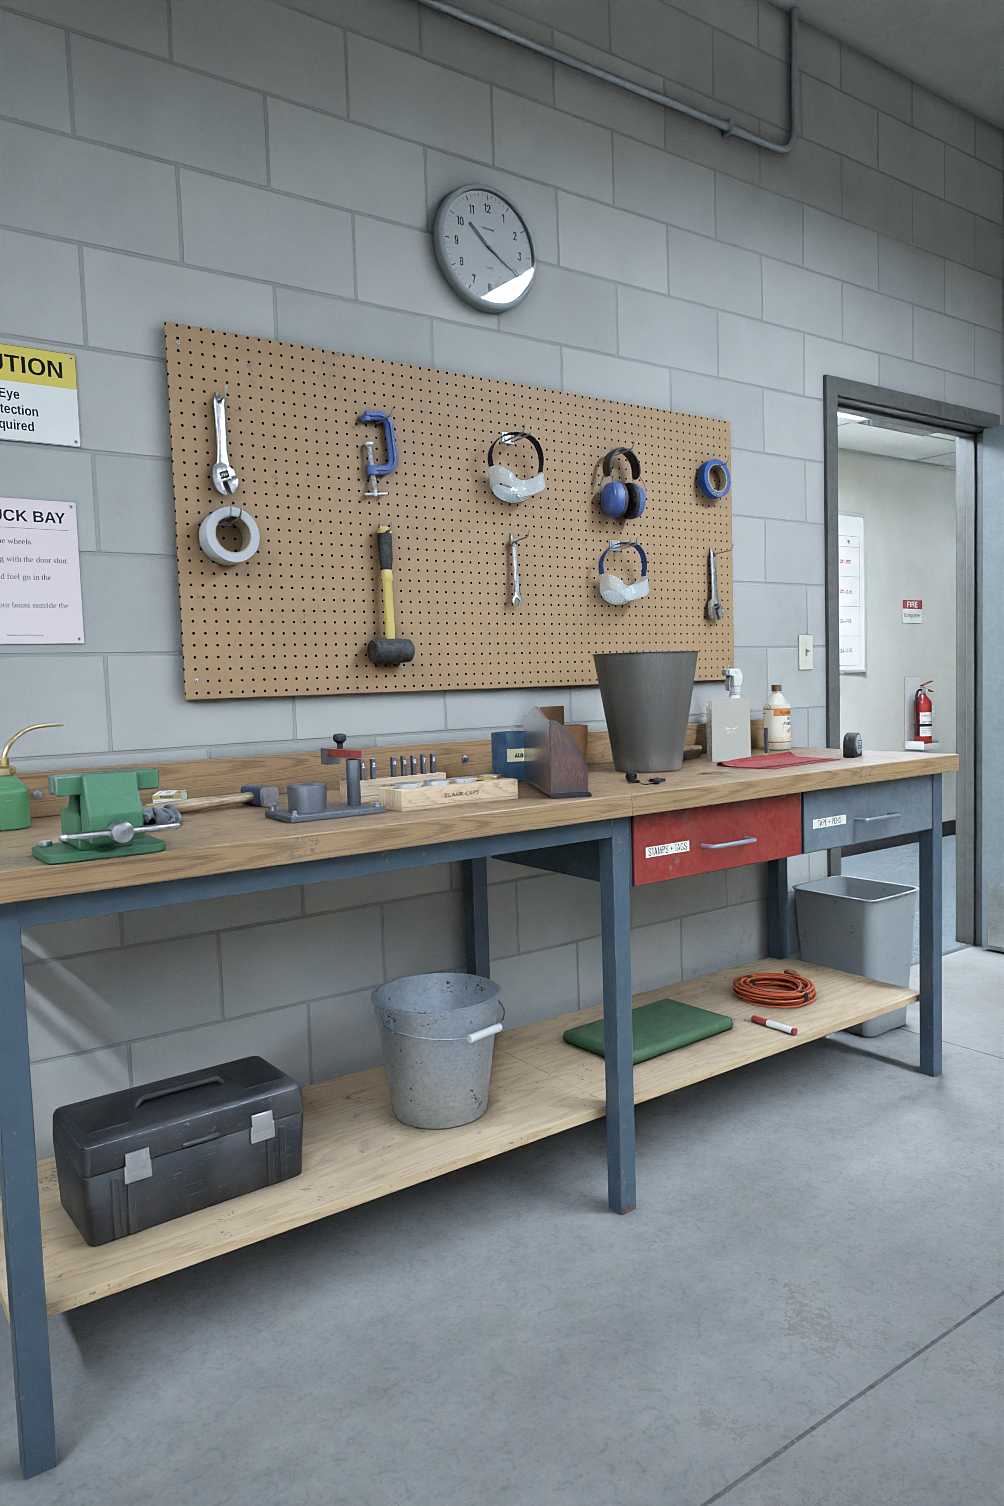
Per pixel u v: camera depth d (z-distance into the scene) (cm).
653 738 248.3
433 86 244.4
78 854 143.7
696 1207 215.8
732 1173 229.9
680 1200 218.8
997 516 386.3
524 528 262.6
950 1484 140.6
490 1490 142.1
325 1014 237.8
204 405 213.0
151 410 209.1
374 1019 245.5
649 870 214.5
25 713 197.6
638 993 296.3
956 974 373.0
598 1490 141.5
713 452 301.8
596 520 276.6
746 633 317.0
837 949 315.8
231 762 219.8
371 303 237.2
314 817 179.8
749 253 310.8
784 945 322.8
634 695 247.5
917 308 362.4
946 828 677.0
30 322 195.3
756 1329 175.1
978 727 403.4
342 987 240.1
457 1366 168.1
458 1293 188.1
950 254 372.9
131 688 209.0
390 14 237.0
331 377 229.5
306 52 225.4
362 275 235.6
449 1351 171.9
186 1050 218.9
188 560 212.4
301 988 234.0
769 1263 194.5
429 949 253.8
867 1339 171.5
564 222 269.1
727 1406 156.9
